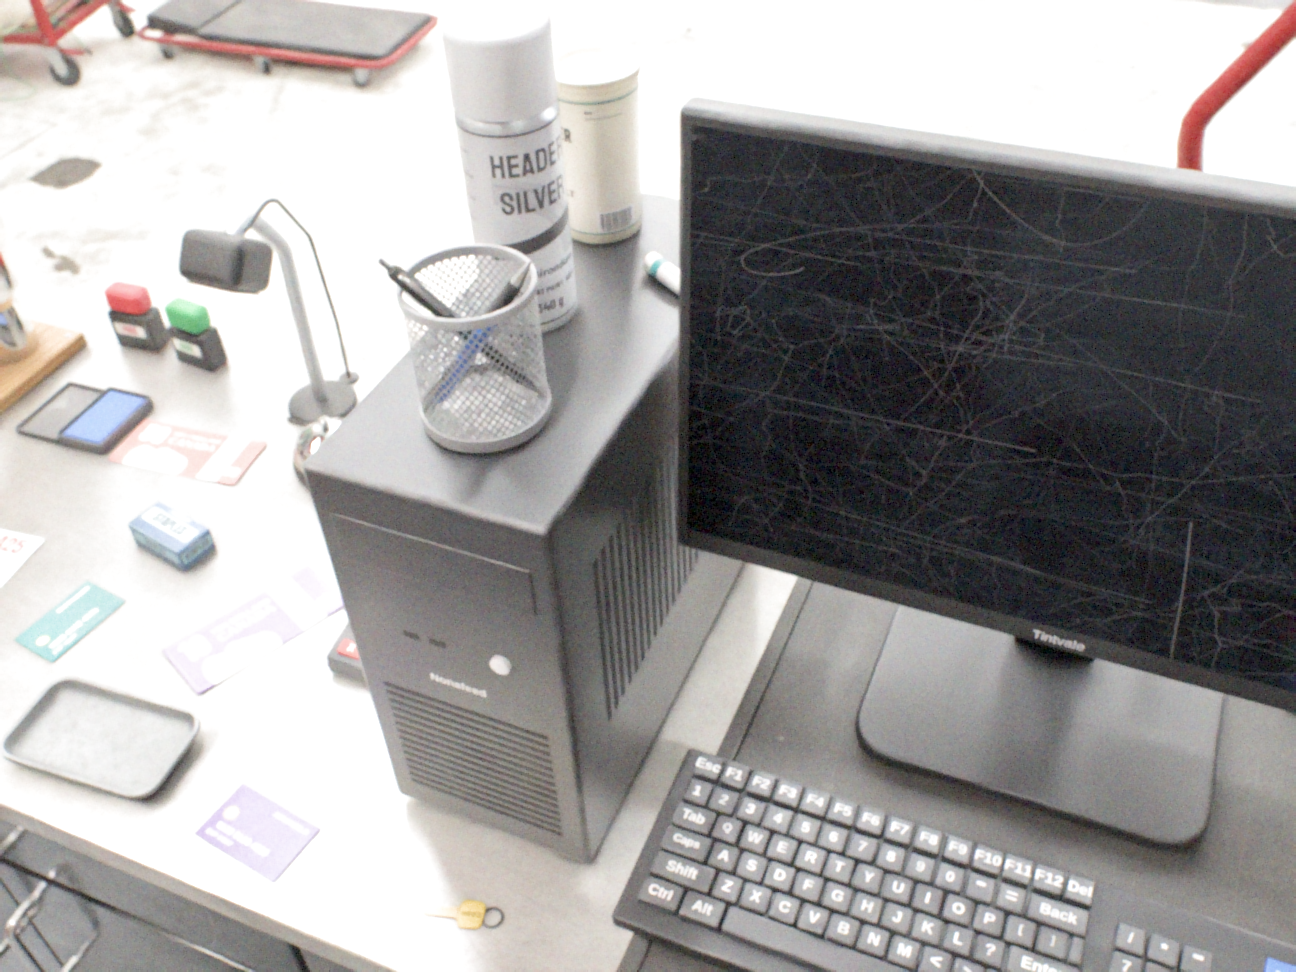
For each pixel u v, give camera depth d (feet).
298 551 4.010
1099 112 12.299
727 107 2.316
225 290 3.826
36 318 5.073
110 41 14.695
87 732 3.494
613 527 2.654
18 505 4.233
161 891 3.445
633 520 2.761
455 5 15.050
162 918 3.596
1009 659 3.064
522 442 2.517
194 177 12.121
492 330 2.400
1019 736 2.895
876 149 2.214
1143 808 2.741
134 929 3.754
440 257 2.477
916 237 2.278
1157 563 2.474
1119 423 2.330
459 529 2.426
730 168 2.350
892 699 2.989
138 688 3.620
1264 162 11.438
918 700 2.984
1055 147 11.816
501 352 2.519
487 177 2.549
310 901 3.094
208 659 3.684
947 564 2.689
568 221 2.713
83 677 3.659
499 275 2.707
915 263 2.309
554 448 2.507
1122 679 3.004
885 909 2.561
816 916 2.555
